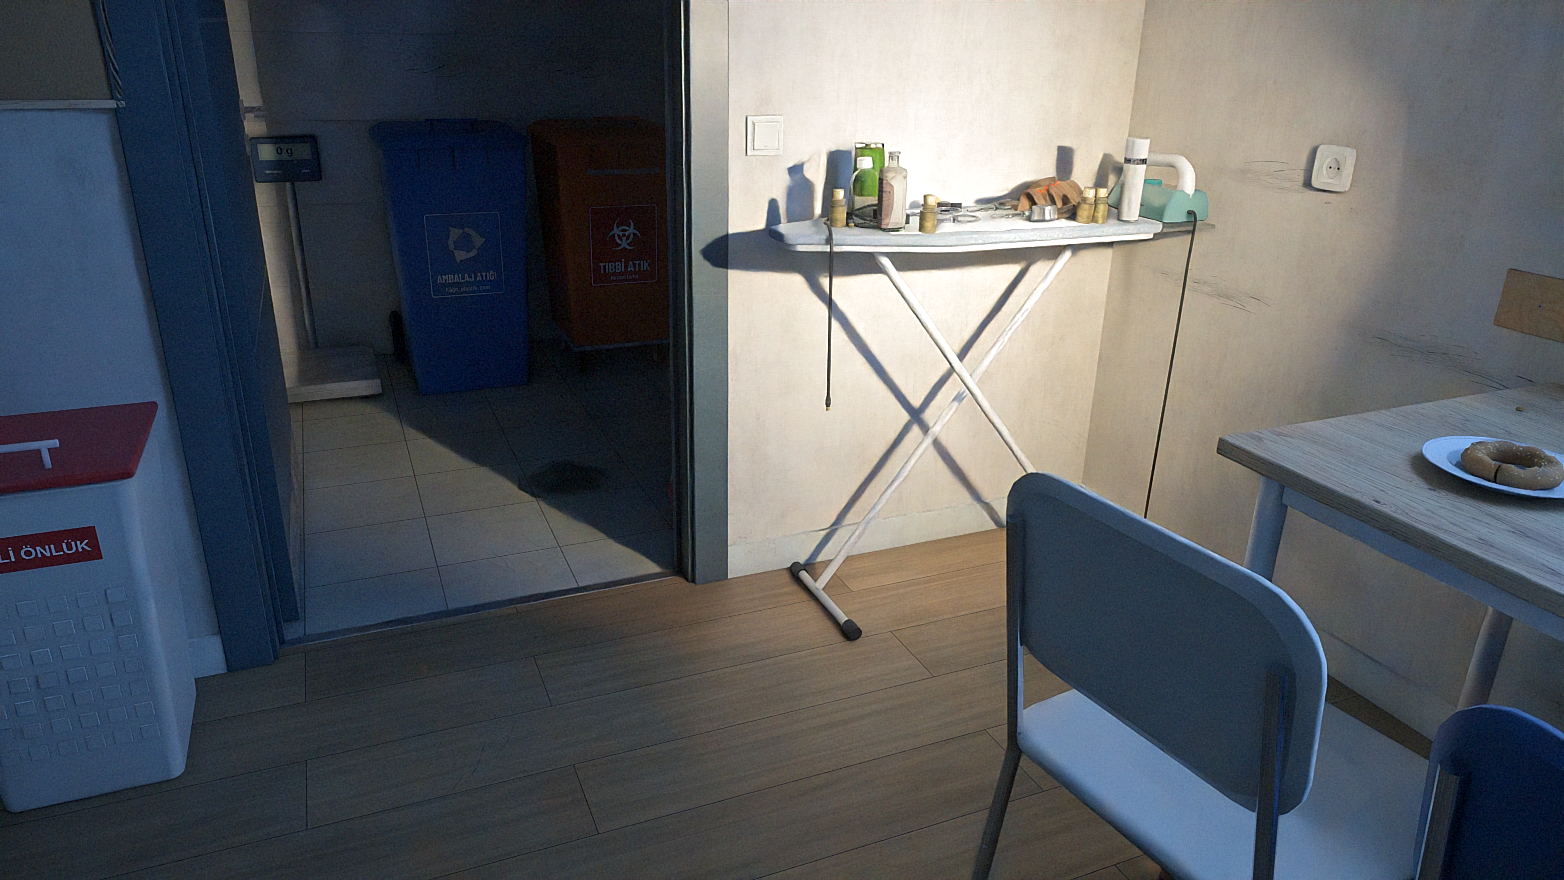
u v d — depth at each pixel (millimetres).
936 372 2622
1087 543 1074
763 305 2371
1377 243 2022
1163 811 1165
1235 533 2446
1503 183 1792
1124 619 1059
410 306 3628
